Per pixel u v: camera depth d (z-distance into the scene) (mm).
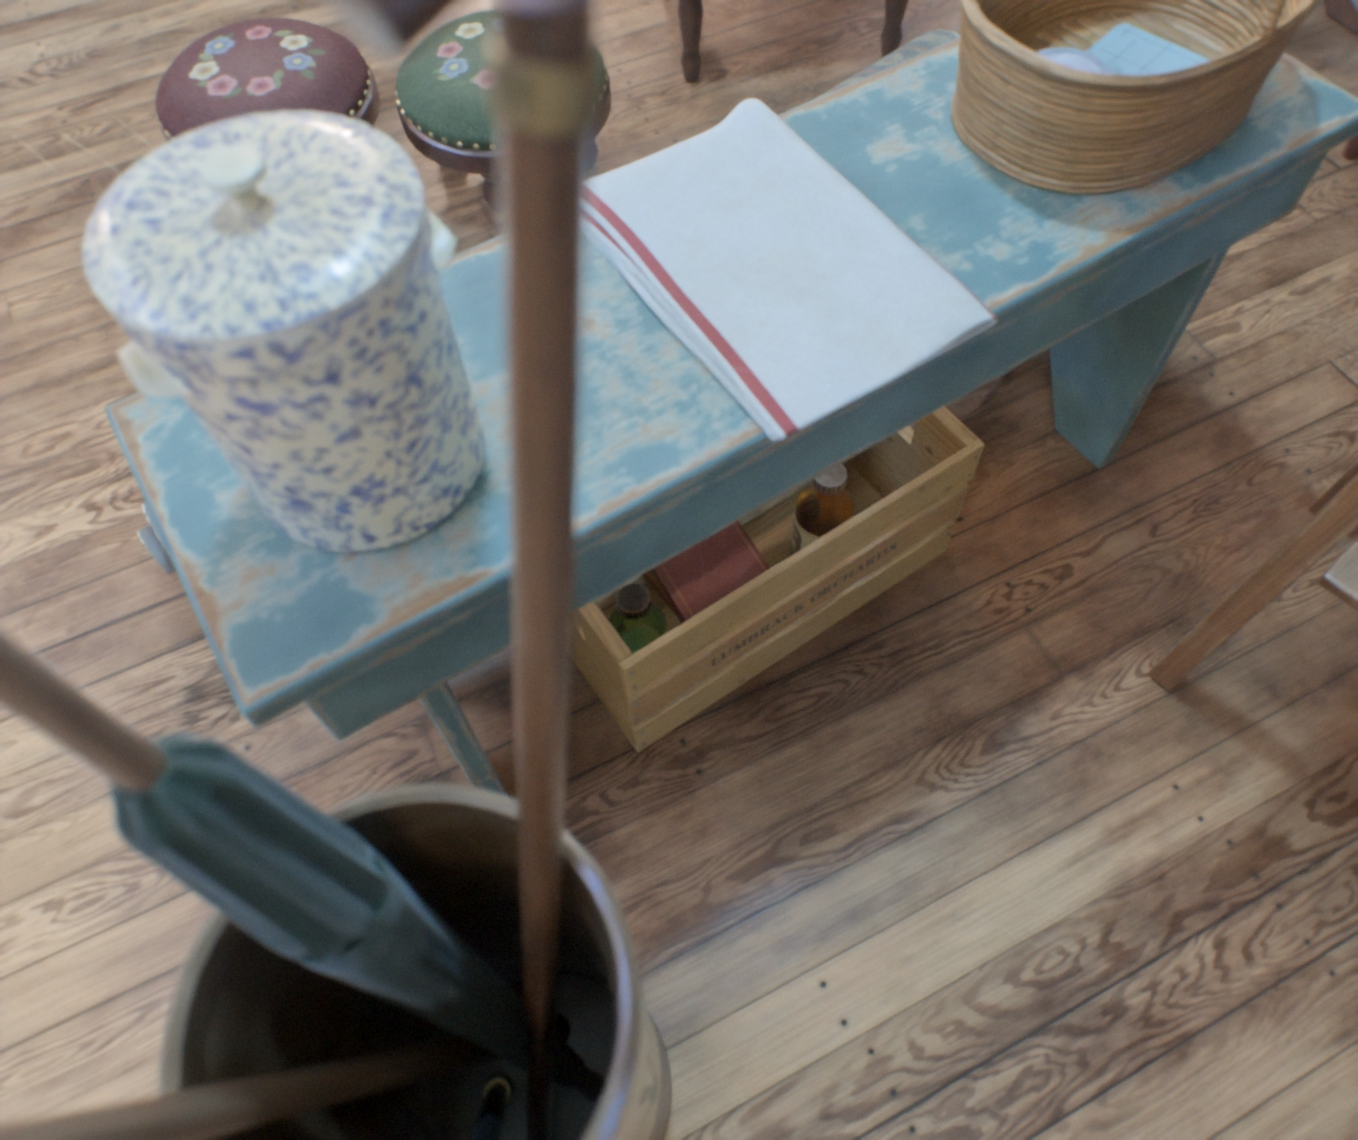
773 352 726
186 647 1126
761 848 1000
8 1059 915
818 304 751
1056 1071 894
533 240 248
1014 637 1113
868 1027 915
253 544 659
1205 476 1218
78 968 954
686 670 967
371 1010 680
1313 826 1000
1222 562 1156
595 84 228
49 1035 925
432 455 611
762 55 1667
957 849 995
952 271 773
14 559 1190
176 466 692
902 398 780
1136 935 951
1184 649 1021
